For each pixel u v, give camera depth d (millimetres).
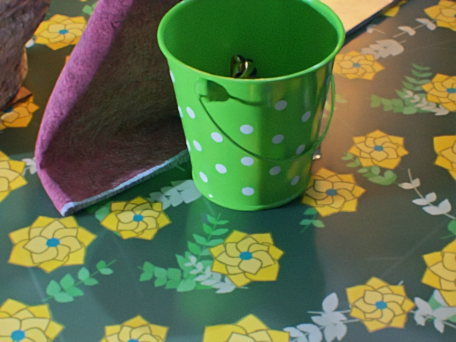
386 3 1061
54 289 748
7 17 848
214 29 828
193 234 794
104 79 816
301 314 724
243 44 843
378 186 836
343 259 768
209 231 796
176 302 736
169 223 805
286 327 715
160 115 894
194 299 738
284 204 820
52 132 822
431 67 977
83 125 836
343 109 924
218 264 767
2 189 842
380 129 898
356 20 1034
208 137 768
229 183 797
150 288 748
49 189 819
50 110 822
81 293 745
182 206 821
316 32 806
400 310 725
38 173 828
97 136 857
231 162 777
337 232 793
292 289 744
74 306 734
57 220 810
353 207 816
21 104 940
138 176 839
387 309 726
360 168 855
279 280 752
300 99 738
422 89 947
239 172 784
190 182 845
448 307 726
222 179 797
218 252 777
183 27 804
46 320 724
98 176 840
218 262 769
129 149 868
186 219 808
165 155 859
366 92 945
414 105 927
